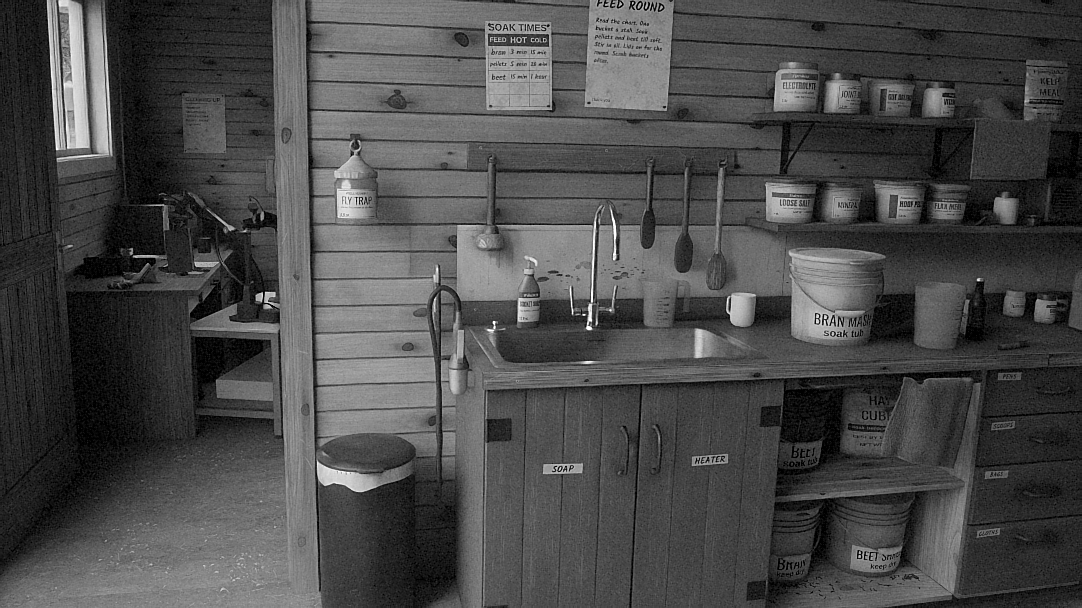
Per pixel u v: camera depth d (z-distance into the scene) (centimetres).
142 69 585.5
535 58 275.2
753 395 247.1
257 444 427.8
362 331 280.1
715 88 290.0
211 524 338.9
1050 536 277.8
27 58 329.2
